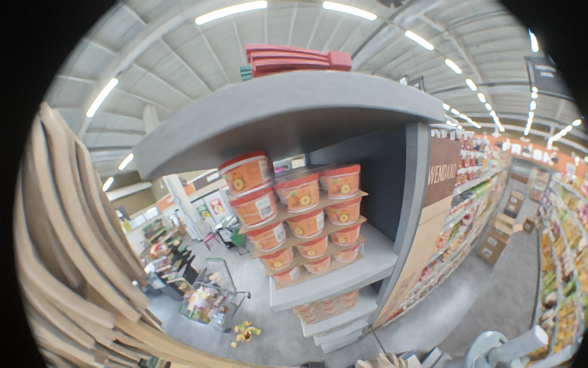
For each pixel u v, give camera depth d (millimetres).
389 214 368
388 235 402
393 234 374
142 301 60
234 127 88
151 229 5024
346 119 147
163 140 66
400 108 104
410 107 104
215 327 1439
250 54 78
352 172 219
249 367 207
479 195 630
